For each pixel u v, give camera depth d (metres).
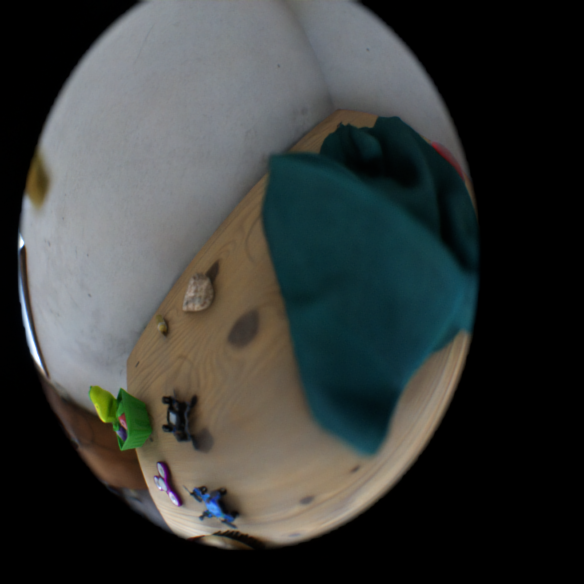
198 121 0.176
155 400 0.151
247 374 0.115
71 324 0.145
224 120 0.193
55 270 0.094
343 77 0.168
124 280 0.215
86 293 0.166
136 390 0.185
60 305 0.114
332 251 0.080
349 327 0.069
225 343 0.142
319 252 0.085
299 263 0.096
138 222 0.195
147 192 0.184
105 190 0.140
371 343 0.058
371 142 0.083
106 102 0.076
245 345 0.130
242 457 0.075
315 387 0.059
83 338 0.178
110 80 0.058
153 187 0.187
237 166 0.241
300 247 0.092
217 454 0.083
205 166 0.215
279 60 0.164
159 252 0.236
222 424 0.100
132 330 0.264
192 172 0.210
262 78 0.177
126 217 0.179
